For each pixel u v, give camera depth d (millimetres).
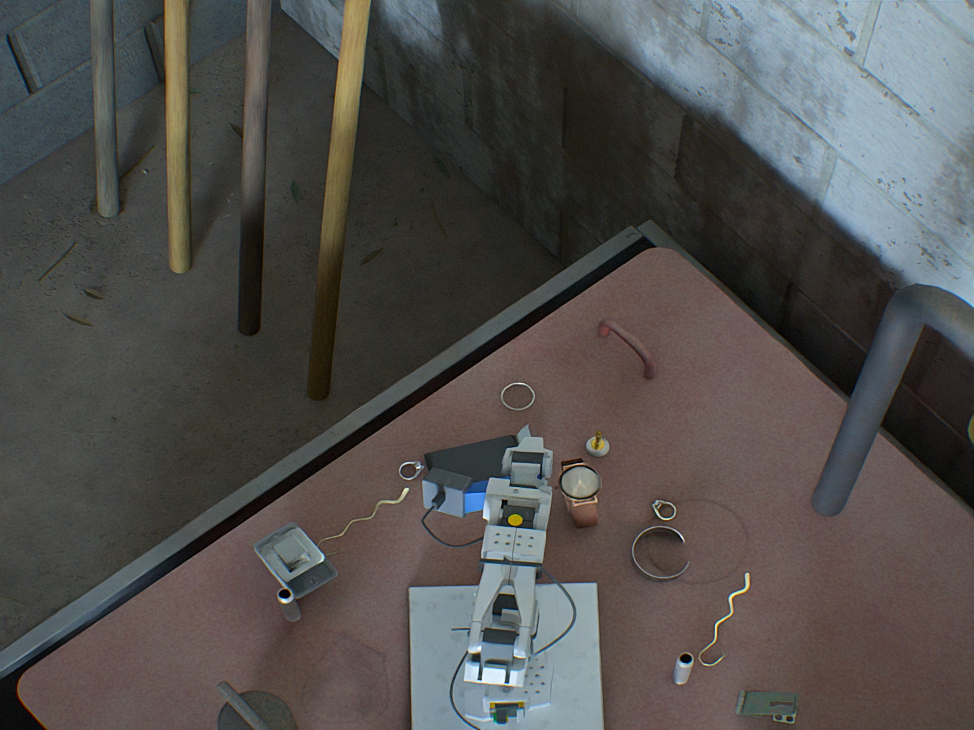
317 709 2385
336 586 2437
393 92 3595
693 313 2558
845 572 2439
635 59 2764
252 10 2730
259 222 3201
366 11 2564
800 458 2490
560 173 3265
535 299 2935
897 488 2476
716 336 2547
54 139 3608
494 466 2480
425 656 2390
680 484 2480
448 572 2443
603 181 3150
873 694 2387
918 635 2411
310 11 3626
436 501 2250
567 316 2558
